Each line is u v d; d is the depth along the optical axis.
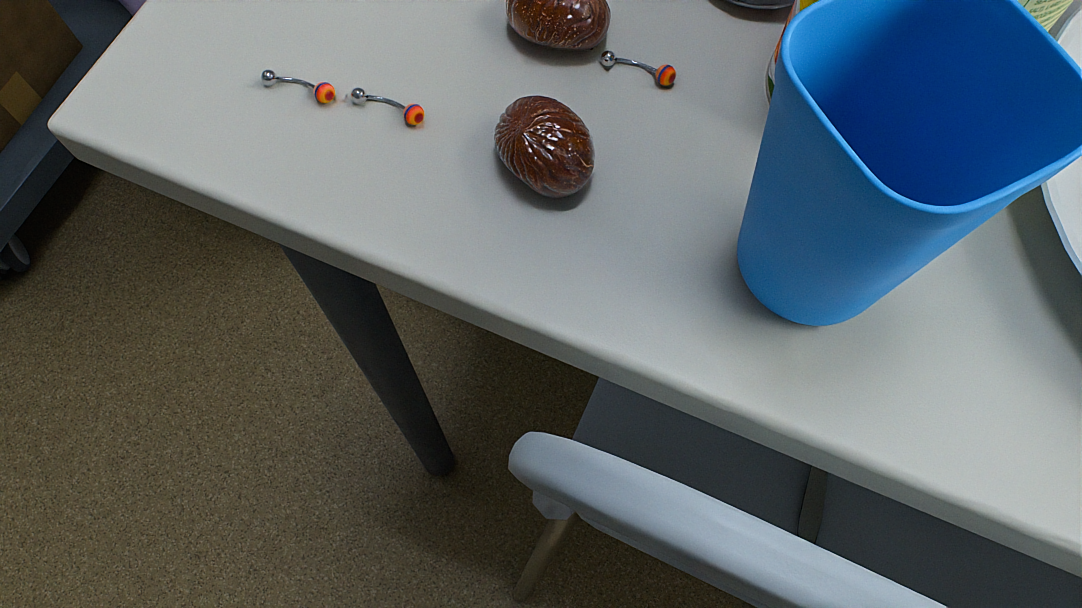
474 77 0.304
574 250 0.276
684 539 0.166
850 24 0.204
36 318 1.057
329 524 0.958
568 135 0.266
